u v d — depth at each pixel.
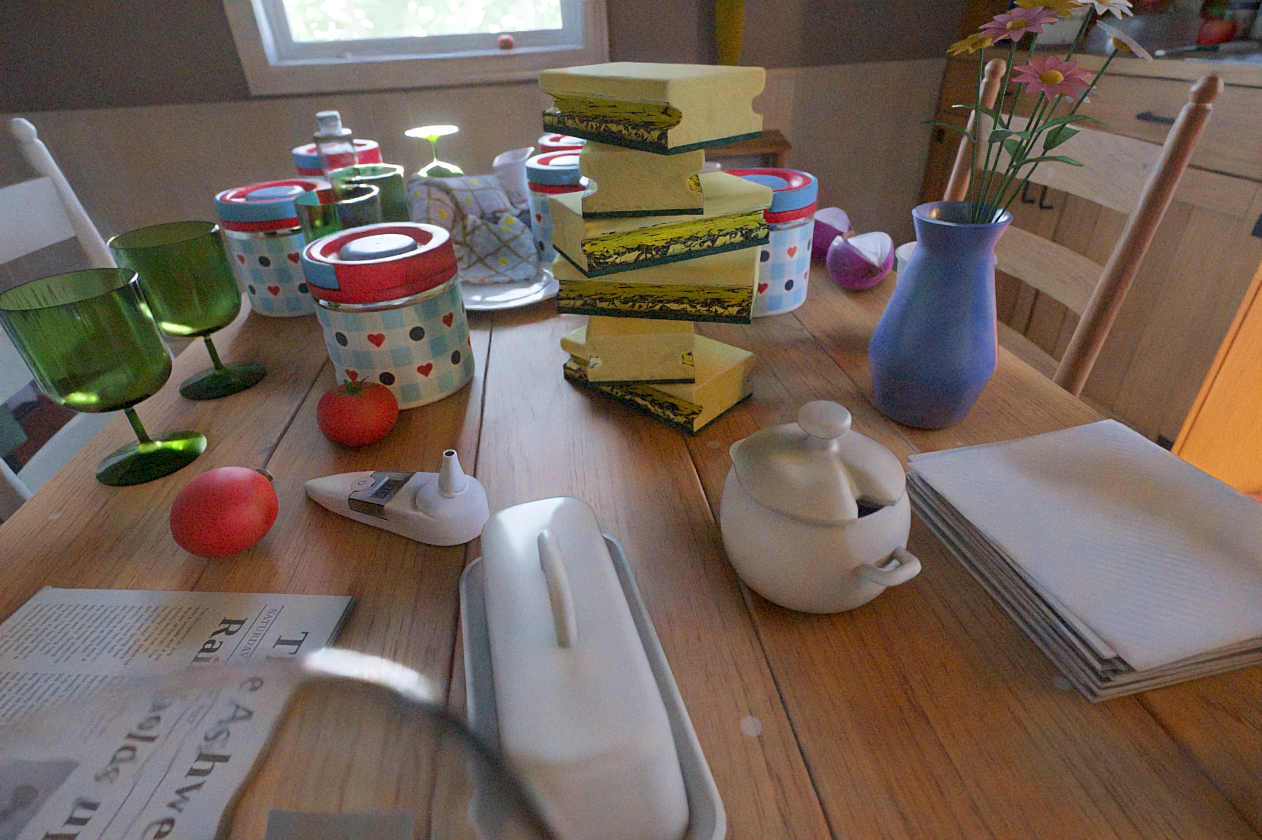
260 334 0.711
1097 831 0.257
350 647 0.348
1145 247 0.726
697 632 0.346
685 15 1.942
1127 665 0.289
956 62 2.045
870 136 2.187
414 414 0.551
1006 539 0.352
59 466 0.793
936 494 0.401
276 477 0.483
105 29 1.792
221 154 1.977
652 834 0.244
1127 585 0.322
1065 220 1.687
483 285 0.780
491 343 0.666
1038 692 0.308
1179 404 1.420
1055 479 0.393
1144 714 0.297
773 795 0.273
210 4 1.791
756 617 0.353
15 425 1.762
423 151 2.040
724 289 0.480
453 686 0.325
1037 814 0.263
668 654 0.335
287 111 1.941
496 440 0.512
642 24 1.940
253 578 0.395
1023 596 0.338
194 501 0.387
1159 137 1.404
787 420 0.517
